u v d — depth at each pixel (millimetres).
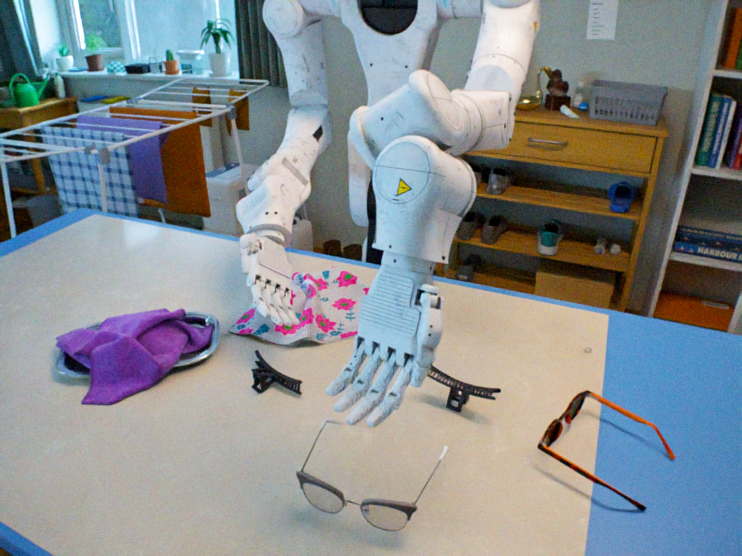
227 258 1153
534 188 2253
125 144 1559
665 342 872
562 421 714
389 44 1030
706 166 1864
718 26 1616
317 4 1047
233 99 2140
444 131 531
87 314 954
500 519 580
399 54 1033
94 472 633
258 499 605
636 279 2383
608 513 582
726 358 830
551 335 894
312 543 555
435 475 637
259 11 2374
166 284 1053
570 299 2291
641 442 676
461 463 653
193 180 2021
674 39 1927
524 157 2052
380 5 1014
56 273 1095
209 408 740
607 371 808
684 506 585
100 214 1391
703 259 1962
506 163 2406
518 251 2229
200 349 861
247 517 583
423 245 522
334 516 585
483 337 891
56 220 1358
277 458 661
